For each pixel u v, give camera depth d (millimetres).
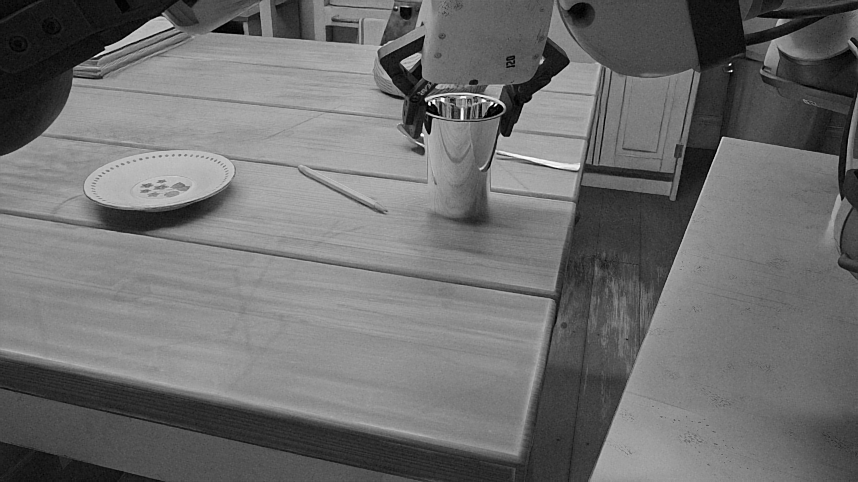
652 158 2538
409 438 416
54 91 268
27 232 624
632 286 2070
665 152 2515
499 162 785
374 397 445
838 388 537
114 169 704
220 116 902
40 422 578
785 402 522
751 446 482
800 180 885
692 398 524
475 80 587
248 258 592
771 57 791
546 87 1039
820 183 878
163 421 462
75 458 589
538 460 1470
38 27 234
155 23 1210
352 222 653
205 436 532
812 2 680
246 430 446
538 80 619
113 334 497
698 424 500
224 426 449
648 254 2237
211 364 470
